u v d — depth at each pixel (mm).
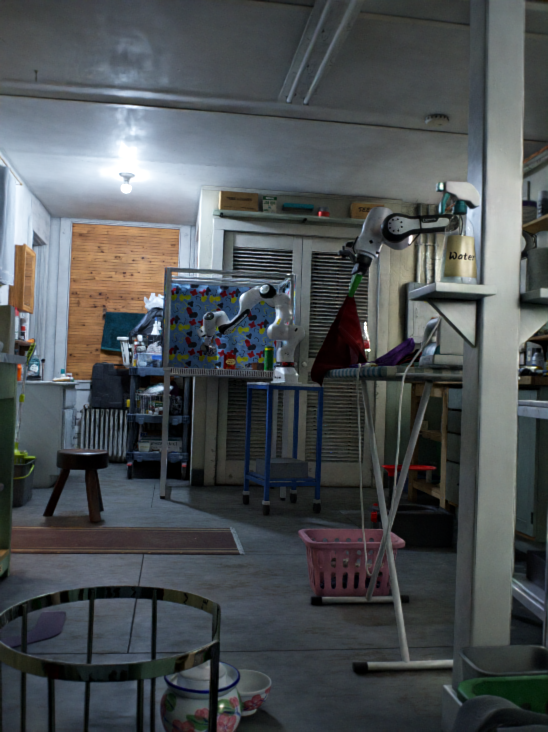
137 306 6934
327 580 2710
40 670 606
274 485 4385
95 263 6882
